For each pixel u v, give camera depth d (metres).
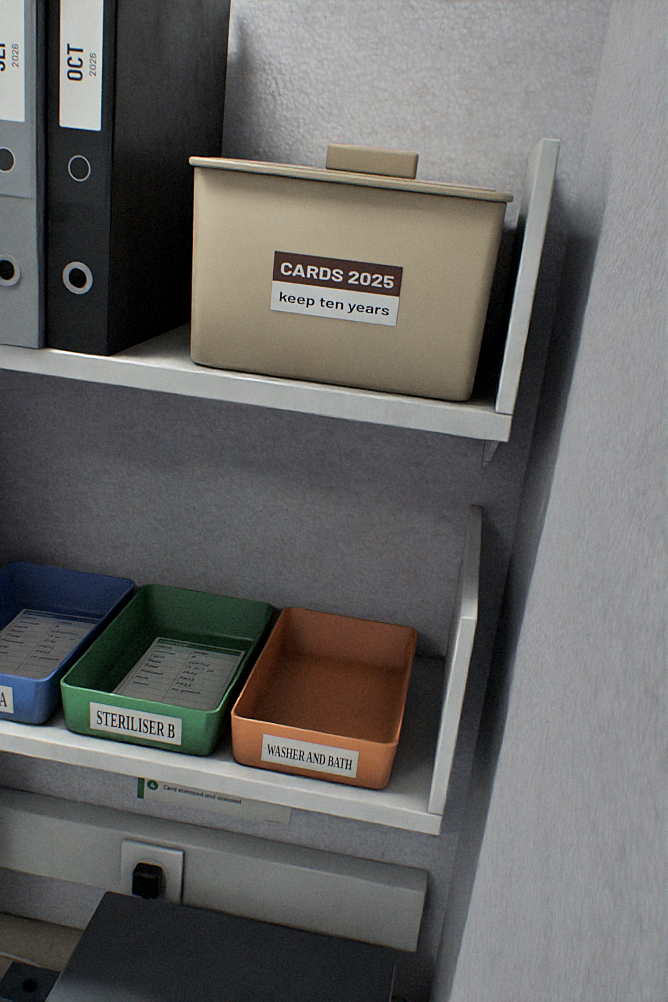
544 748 0.561
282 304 0.740
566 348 0.806
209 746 0.891
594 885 0.366
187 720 0.880
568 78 0.916
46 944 1.329
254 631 1.110
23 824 1.263
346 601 1.132
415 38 0.926
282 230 0.721
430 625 1.125
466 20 0.913
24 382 1.107
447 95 0.937
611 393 0.517
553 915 0.445
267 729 0.869
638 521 0.391
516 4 0.902
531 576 0.800
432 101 0.941
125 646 1.058
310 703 1.003
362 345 0.741
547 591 0.669
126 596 1.085
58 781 1.287
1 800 1.274
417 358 0.738
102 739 0.908
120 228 0.751
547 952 0.445
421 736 0.972
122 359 0.766
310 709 0.992
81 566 1.174
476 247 0.702
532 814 0.568
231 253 0.733
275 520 1.113
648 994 0.272
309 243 0.721
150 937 1.140
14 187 0.729
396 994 1.314
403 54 0.932
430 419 0.738
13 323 0.765
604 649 0.421
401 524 1.090
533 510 0.878
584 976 0.359
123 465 1.121
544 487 0.808
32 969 1.246
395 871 1.227
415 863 1.238
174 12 0.791
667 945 0.261
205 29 0.872
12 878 1.357
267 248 0.727
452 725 0.822
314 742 0.866
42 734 0.905
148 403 1.091
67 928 1.360
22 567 1.135
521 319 0.703
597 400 0.568
